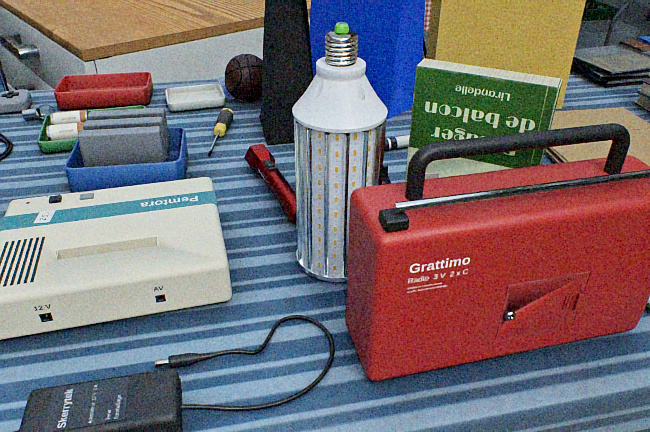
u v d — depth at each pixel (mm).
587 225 380
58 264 465
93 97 855
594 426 433
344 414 400
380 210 353
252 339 461
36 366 435
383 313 377
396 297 372
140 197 556
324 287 517
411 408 405
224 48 1166
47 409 365
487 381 427
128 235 501
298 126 459
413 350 406
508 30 831
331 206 482
